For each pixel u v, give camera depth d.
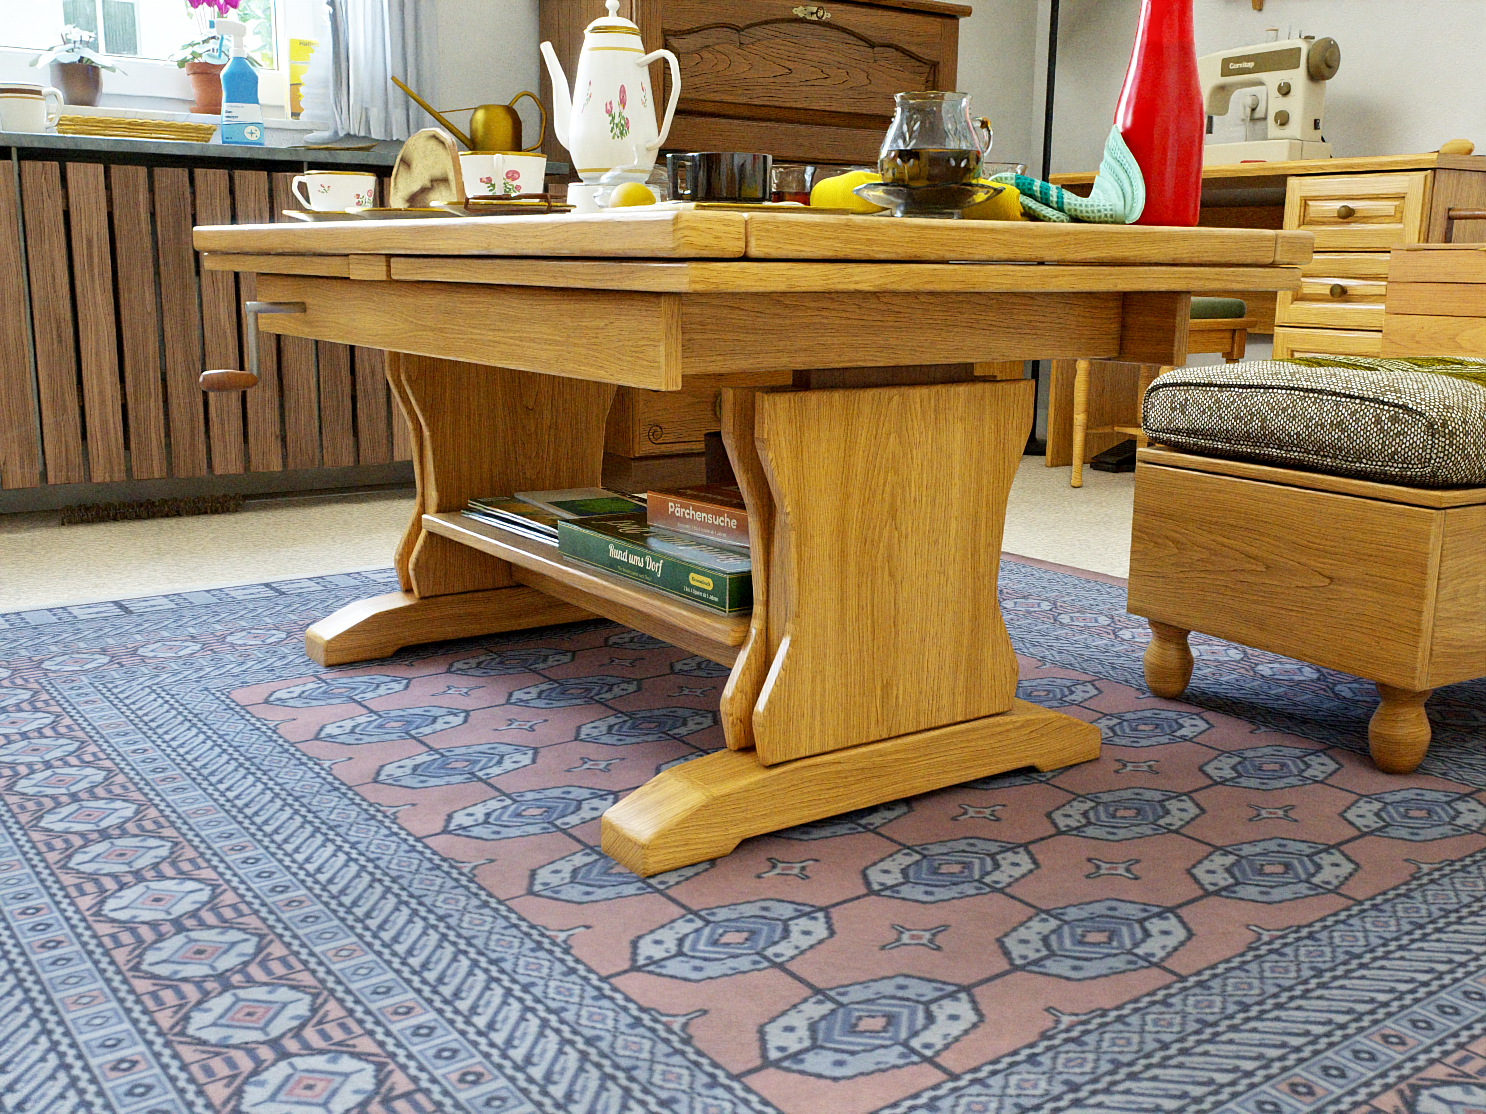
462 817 1.414
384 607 1.968
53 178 2.754
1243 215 3.879
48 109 2.967
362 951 1.140
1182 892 1.267
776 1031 1.030
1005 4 4.365
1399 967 1.138
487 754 1.594
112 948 1.141
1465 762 1.611
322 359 3.102
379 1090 0.951
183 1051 0.995
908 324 1.354
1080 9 4.308
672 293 1.125
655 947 1.153
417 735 1.654
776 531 1.351
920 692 1.438
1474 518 1.511
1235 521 1.684
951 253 1.145
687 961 1.131
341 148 3.057
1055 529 3.029
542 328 1.282
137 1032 1.019
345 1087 0.954
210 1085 0.955
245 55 3.020
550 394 2.044
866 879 1.285
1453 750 1.651
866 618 1.381
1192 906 1.240
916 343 1.364
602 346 1.200
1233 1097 0.957
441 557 1.993
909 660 1.422
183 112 3.307
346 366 3.134
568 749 1.614
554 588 1.952
